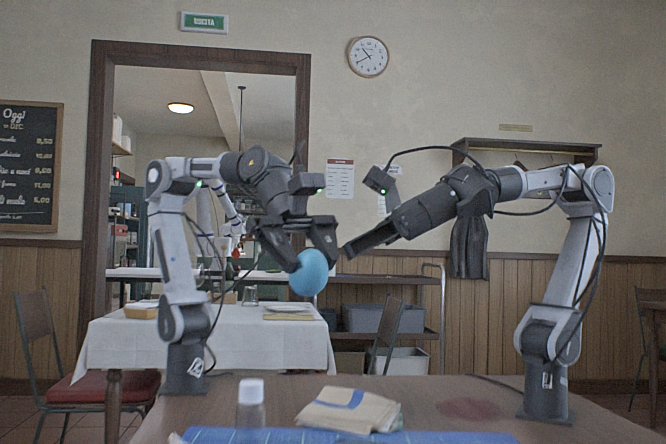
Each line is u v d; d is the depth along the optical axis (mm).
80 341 3818
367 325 3586
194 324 1057
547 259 4218
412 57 4179
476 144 4038
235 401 1010
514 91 4261
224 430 840
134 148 10537
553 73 4303
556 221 4259
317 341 2029
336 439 791
